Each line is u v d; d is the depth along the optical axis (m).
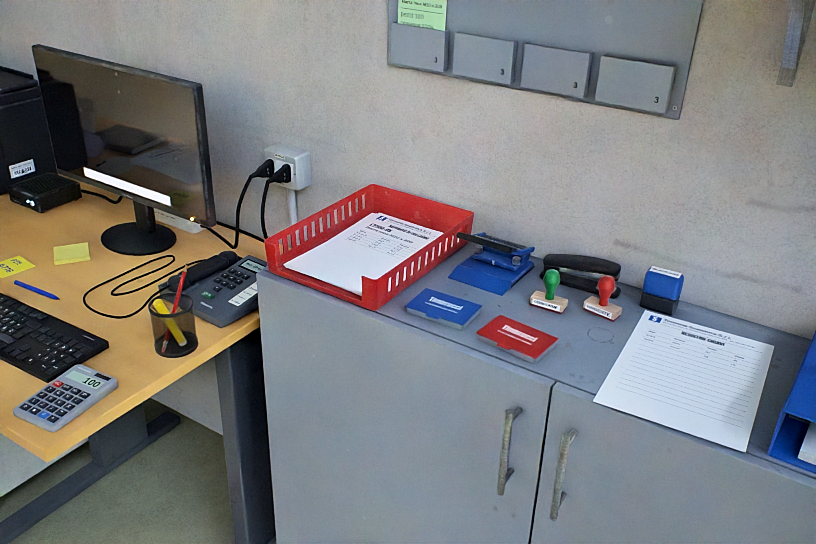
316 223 1.551
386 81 1.582
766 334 1.315
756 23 1.170
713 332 1.313
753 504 1.064
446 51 1.462
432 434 1.365
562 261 1.426
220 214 2.039
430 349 1.287
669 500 1.139
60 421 1.303
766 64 1.184
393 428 1.417
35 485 2.206
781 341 1.298
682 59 1.241
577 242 1.483
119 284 1.727
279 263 1.483
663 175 1.339
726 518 1.097
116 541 2.038
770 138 1.222
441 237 1.470
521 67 1.398
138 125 1.724
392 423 1.413
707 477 1.088
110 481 2.225
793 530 1.046
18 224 1.977
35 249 1.862
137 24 1.928
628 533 1.206
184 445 2.362
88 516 2.110
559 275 1.342
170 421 2.396
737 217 1.298
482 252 1.501
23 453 2.102
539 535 1.316
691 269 1.378
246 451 1.811
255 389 1.771
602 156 1.387
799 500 1.024
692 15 1.208
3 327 1.534
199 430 2.423
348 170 1.733
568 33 1.327
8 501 2.152
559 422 1.196
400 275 1.380
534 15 1.347
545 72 1.360
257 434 1.828
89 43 2.060
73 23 2.064
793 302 1.302
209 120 1.920
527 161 1.474
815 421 0.996
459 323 1.296
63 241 1.901
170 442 2.372
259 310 1.499
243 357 1.701
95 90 1.760
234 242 1.919
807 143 1.195
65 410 1.326
